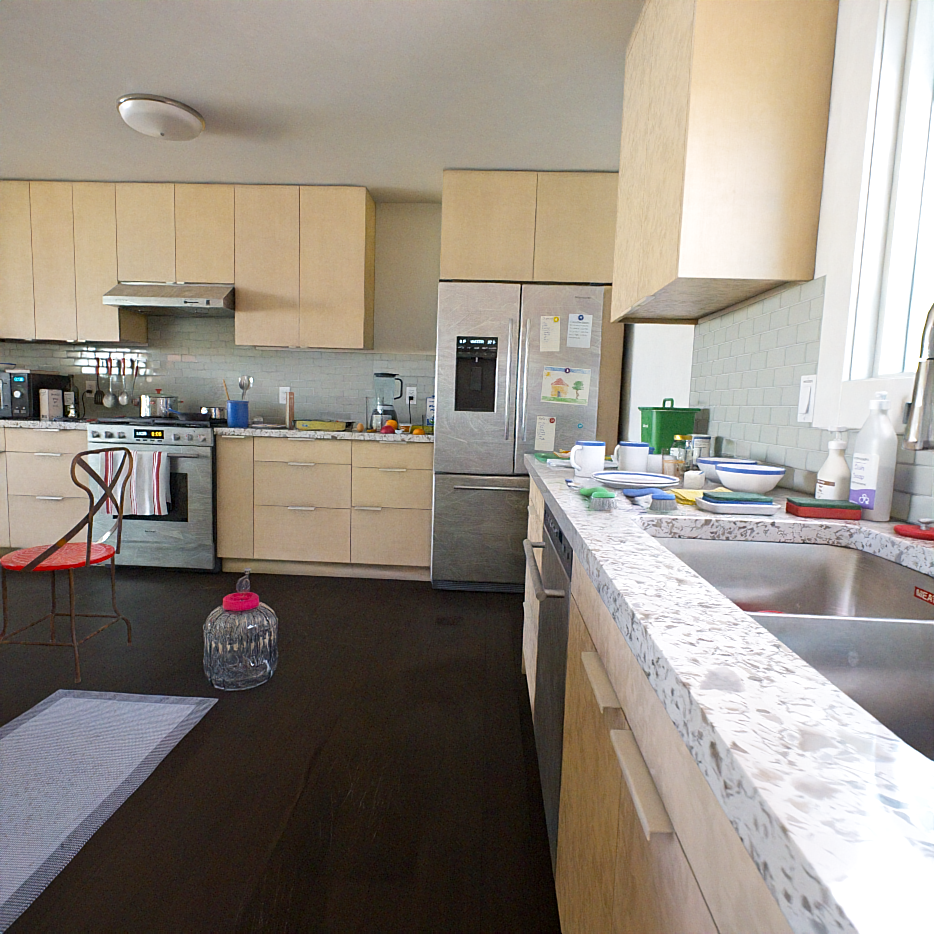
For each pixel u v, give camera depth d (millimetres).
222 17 2091
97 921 1236
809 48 1400
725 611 567
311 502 3588
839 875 246
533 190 3345
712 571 1076
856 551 1037
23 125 2998
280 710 2094
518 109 2671
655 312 2129
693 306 1982
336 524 3594
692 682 416
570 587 1172
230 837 1483
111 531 2552
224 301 3630
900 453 1113
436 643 2723
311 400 4132
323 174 3519
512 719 2085
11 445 3641
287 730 1970
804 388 1446
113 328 3821
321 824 1539
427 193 3780
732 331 1914
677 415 2083
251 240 3722
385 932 1232
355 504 3577
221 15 2080
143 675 2320
